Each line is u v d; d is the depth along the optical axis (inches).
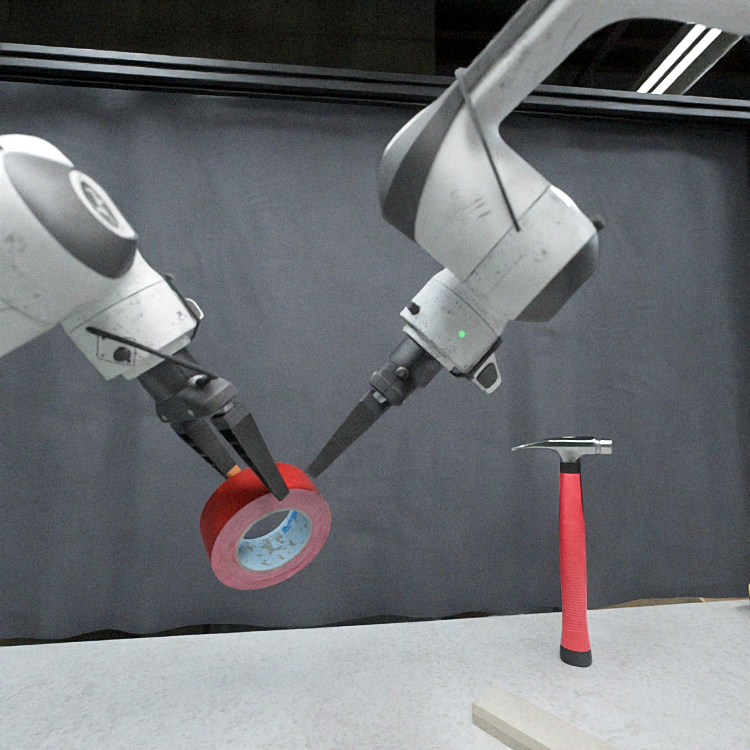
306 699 22.12
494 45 10.93
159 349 14.00
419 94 31.25
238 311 31.19
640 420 34.15
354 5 60.37
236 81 29.82
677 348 34.63
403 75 31.18
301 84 30.30
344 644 27.38
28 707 21.67
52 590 28.28
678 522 33.88
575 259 11.90
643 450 34.03
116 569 29.53
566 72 133.83
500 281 12.58
